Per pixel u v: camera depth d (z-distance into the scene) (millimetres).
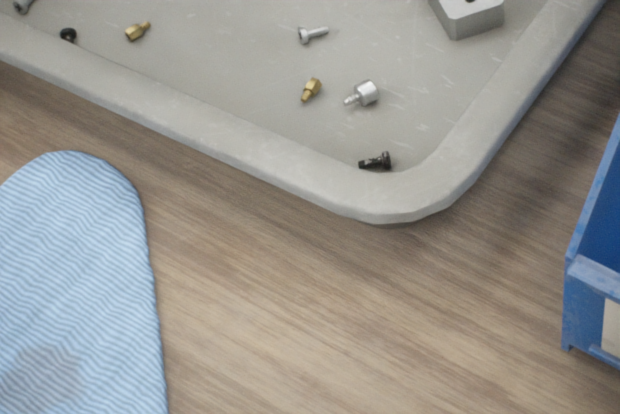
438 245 533
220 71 598
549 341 501
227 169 569
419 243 535
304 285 529
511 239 531
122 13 628
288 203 555
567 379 491
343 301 523
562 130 560
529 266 522
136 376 509
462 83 577
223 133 515
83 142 588
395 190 489
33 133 595
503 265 524
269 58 599
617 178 445
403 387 497
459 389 494
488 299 515
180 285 537
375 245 537
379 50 594
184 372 512
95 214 558
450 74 581
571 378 491
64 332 525
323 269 533
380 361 505
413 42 594
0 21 567
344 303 522
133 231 550
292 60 597
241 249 544
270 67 596
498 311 512
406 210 484
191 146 522
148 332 520
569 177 545
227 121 519
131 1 632
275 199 557
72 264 544
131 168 576
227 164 571
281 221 550
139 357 514
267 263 538
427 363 502
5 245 554
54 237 554
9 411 503
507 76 515
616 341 462
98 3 634
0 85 615
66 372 514
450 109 569
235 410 500
